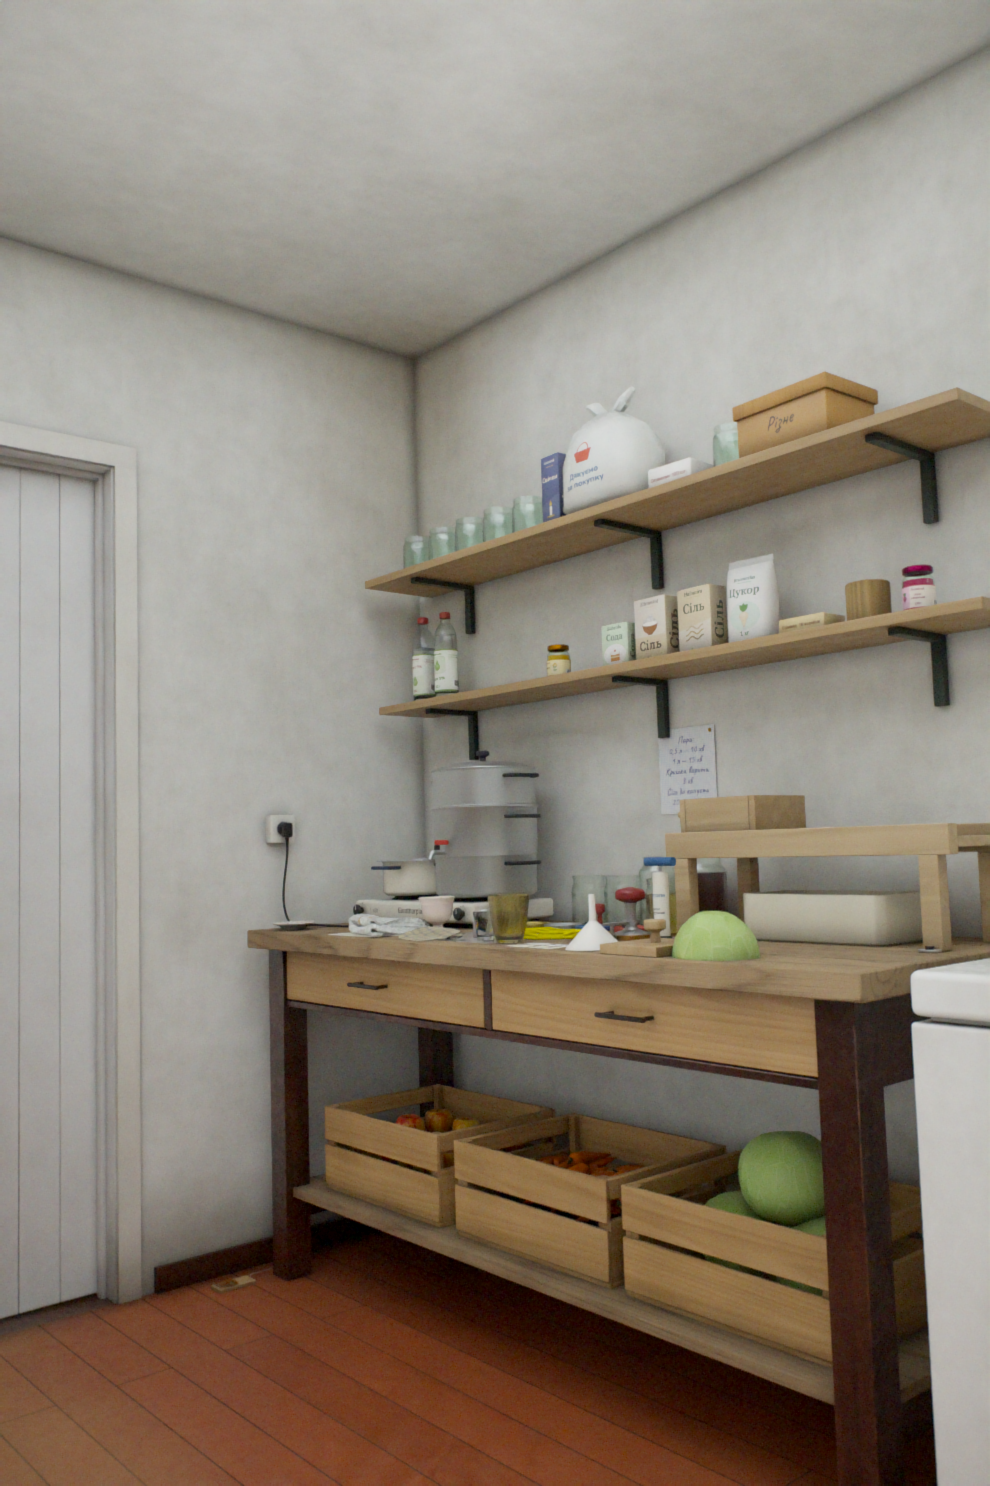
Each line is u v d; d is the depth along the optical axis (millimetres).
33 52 2230
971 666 2283
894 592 2412
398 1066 3439
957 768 2299
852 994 1743
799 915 2241
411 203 2791
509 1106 3006
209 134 2500
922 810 2351
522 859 2953
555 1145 3108
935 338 2360
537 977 2326
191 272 3090
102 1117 2922
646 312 2950
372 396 3572
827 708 2523
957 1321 1580
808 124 2528
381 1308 2777
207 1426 2230
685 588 2829
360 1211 2786
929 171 2381
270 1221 3139
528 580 3252
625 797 2956
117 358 3055
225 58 2263
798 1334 1933
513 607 3296
